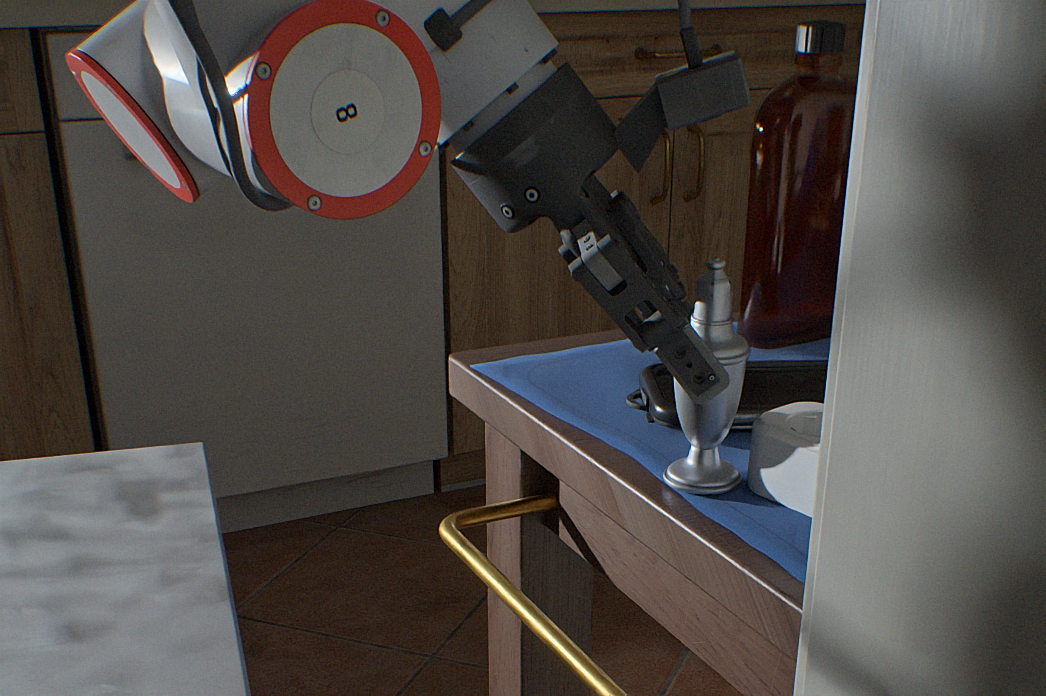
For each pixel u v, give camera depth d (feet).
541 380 2.855
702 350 2.183
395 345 7.604
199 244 6.858
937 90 0.807
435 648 6.719
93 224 6.577
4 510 1.945
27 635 1.622
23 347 6.744
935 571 0.895
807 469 2.220
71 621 1.655
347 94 1.608
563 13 7.345
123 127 1.971
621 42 7.602
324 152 1.621
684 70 2.069
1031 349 0.781
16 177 6.389
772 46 8.050
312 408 7.521
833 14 8.156
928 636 0.915
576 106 2.055
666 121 2.059
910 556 0.915
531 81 2.038
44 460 2.116
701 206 8.268
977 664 0.876
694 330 2.183
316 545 7.755
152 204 6.669
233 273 7.001
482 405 2.903
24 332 6.704
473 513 2.885
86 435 7.048
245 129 1.568
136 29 1.845
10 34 6.136
